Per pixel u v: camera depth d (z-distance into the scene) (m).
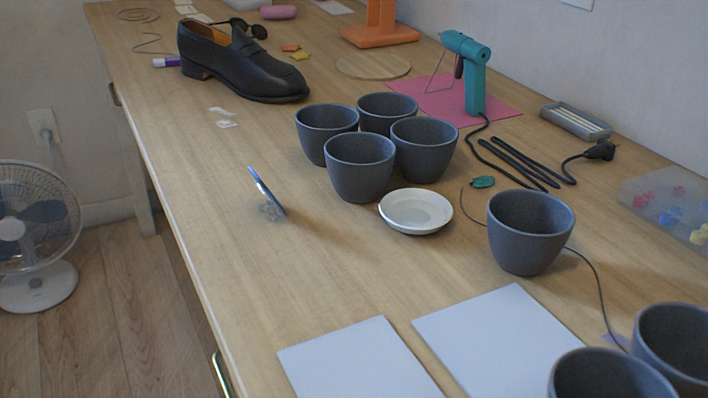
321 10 1.498
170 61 1.120
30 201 1.548
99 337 1.521
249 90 0.990
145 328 1.552
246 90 0.995
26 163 1.429
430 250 0.650
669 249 0.660
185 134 0.881
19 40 1.578
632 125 0.898
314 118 0.824
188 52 1.044
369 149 0.752
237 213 0.704
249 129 0.900
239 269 0.615
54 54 1.635
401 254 0.642
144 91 1.019
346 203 0.728
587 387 0.452
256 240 0.659
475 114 0.950
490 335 0.536
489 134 0.903
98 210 1.919
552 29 0.998
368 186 0.696
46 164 1.777
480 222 0.698
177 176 0.775
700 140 0.803
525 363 0.509
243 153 0.833
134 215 1.989
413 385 0.486
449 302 0.578
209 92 1.021
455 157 0.836
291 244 0.654
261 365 0.506
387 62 1.155
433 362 0.513
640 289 0.601
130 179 1.766
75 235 1.588
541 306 0.571
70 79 1.687
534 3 1.022
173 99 0.992
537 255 0.578
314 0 1.577
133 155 1.732
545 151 0.858
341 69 1.116
